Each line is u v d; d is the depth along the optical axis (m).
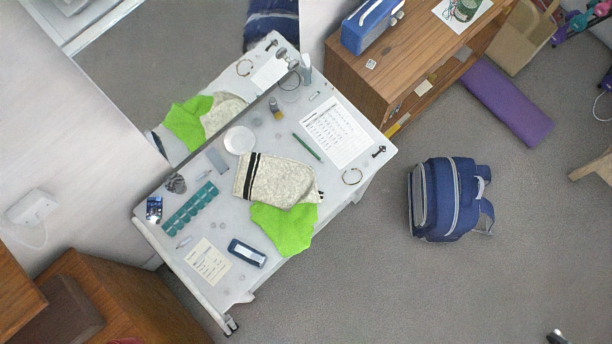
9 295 0.977
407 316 2.225
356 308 2.234
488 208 1.971
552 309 2.232
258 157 1.600
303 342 2.198
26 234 1.256
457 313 2.228
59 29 0.685
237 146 1.616
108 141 1.212
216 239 1.547
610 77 2.355
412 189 2.204
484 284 2.259
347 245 2.303
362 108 1.847
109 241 1.685
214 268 1.525
